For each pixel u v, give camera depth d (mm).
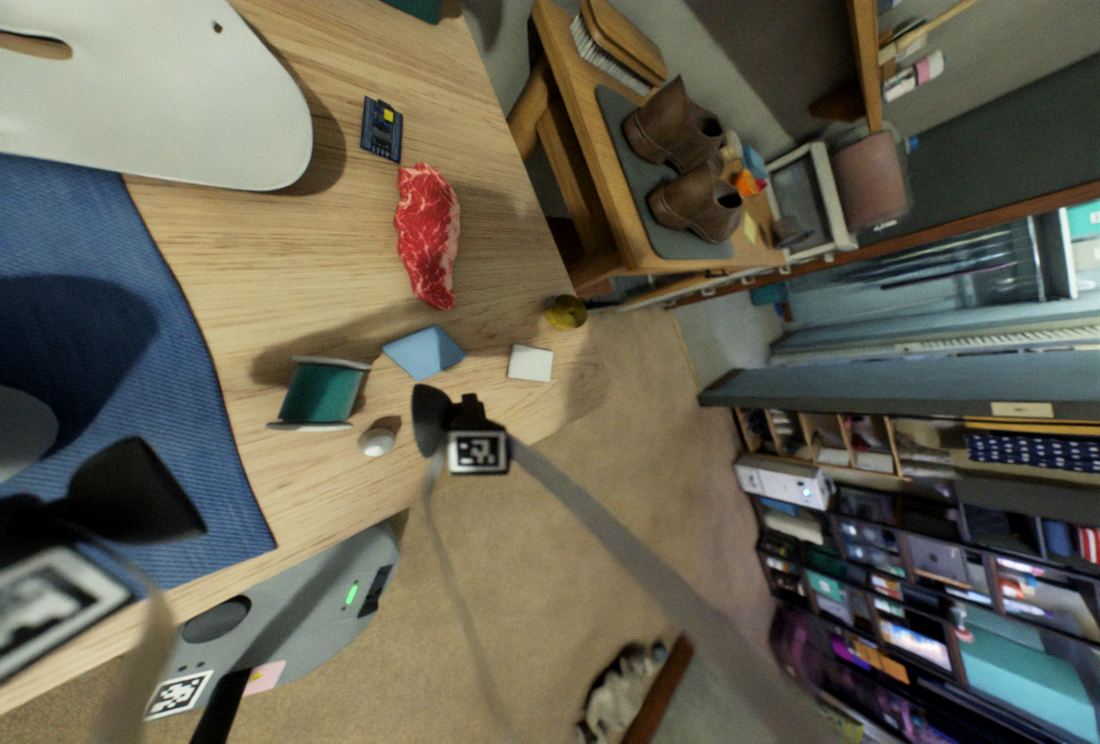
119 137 121
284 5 167
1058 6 519
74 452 105
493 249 232
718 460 1963
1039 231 2212
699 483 1764
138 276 120
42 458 101
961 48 568
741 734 1064
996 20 517
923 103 741
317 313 156
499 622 896
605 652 1132
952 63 608
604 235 407
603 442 1299
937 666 1642
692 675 1271
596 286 770
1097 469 1168
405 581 761
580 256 748
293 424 123
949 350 2018
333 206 168
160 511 61
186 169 127
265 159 138
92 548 104
